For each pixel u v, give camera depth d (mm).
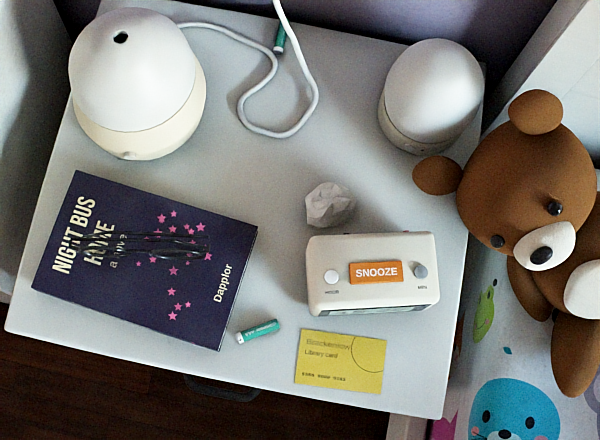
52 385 1210
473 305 920
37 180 902
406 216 756
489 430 774
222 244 715
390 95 712
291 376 705
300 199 754
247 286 726
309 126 777
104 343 702
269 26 807
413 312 729
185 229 717
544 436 775
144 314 692
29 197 885
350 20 815
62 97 933
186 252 671
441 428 937
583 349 737
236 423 1214
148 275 702
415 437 975
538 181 643
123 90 639
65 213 713
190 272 706
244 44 799
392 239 681
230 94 781
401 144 760
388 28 816
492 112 855
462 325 953
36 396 1202
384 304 667
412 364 715
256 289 726
